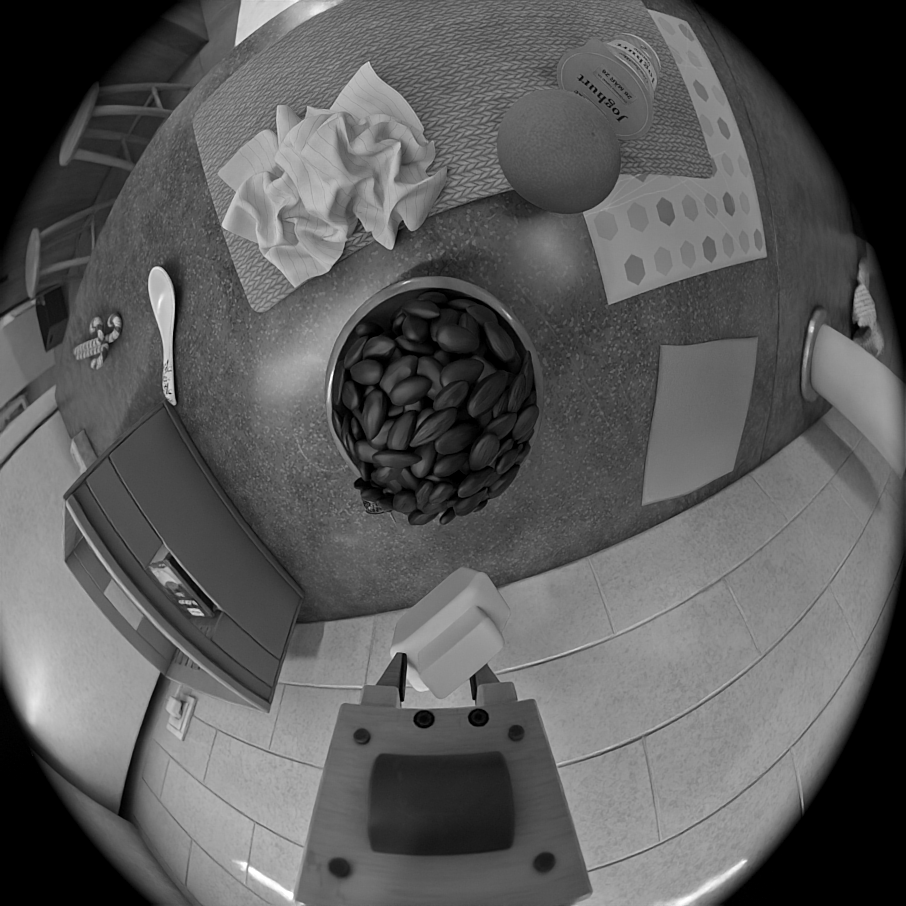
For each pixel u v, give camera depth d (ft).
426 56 0.331
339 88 0.370
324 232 0.542
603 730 0.592
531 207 0.540
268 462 0.905
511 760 0.235
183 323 0.656
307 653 1.232
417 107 0.413
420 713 0.305
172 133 0.317
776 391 0.658
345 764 0.228
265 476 0.934
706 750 0.355
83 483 0.393
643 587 0.860
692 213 0.454
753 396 0.692
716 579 0.700
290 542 1.091
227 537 0.929
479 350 0.464
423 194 0.477
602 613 0.878
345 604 1.281
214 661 0.683
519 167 0.364
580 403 0.779
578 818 0.423
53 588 0.554
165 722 0.976
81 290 0.480
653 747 0.470
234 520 0.986
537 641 0.919
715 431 0.782
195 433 0.854
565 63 0.257
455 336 0.423
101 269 0.476
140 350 0.678
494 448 0.460
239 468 0.922
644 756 0.465
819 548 0.400
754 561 0.624
